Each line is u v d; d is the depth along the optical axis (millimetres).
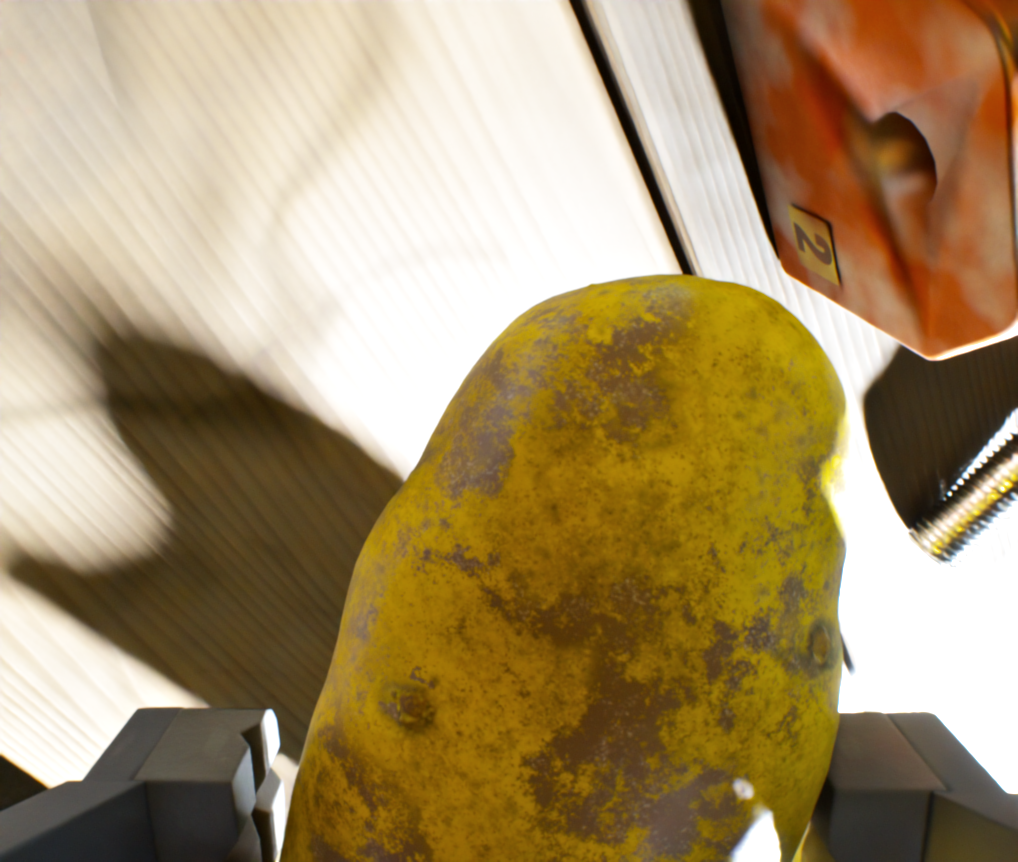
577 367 73
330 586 229
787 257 202
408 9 164
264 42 162
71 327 180
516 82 175
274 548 219
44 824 81
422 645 77
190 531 211
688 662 71
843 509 78
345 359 197
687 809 74
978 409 246
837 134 160
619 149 186
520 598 72
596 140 184
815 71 156
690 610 70
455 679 75
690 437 71
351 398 202
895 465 250
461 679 75
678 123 186
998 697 319
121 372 188
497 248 191
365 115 172
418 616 77
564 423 72
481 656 74
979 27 117
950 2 120
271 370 195
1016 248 132
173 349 187
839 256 180
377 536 84
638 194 192
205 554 215
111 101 161
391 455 212
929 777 84
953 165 135
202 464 203
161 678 232
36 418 189
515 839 74
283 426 202
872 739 91
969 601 288
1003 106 120
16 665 220
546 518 72
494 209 187
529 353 76
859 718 95
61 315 179
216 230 177
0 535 201
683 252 205
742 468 71
